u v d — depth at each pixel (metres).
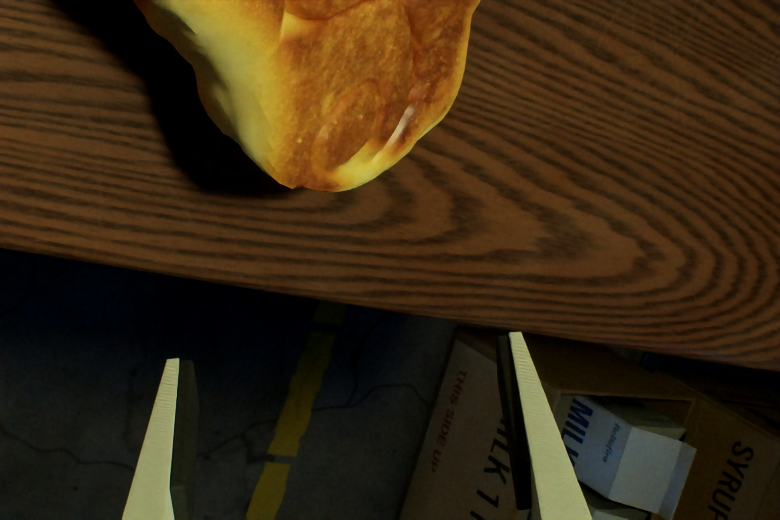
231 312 1.710
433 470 1.858
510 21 0.590
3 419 1.620
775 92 0.663
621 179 0.637
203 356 1.710
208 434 1.741
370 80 0.511
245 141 0.498
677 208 0.655
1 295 1.580
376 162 0.526
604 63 0.616
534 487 0.270
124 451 1.698
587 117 0.620
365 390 1.822
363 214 0.585
